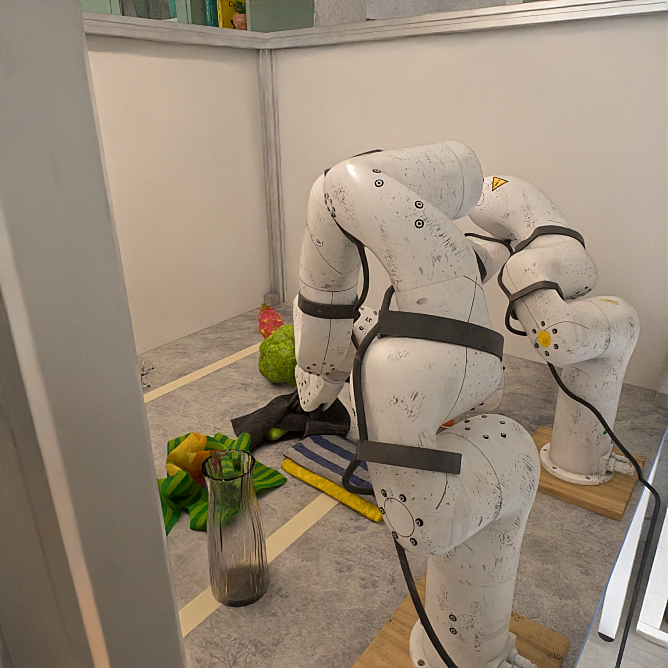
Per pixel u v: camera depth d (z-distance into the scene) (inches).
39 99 2.35
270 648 27.54
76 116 2.49
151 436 45.45
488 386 20.67
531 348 57.25
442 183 22.54
